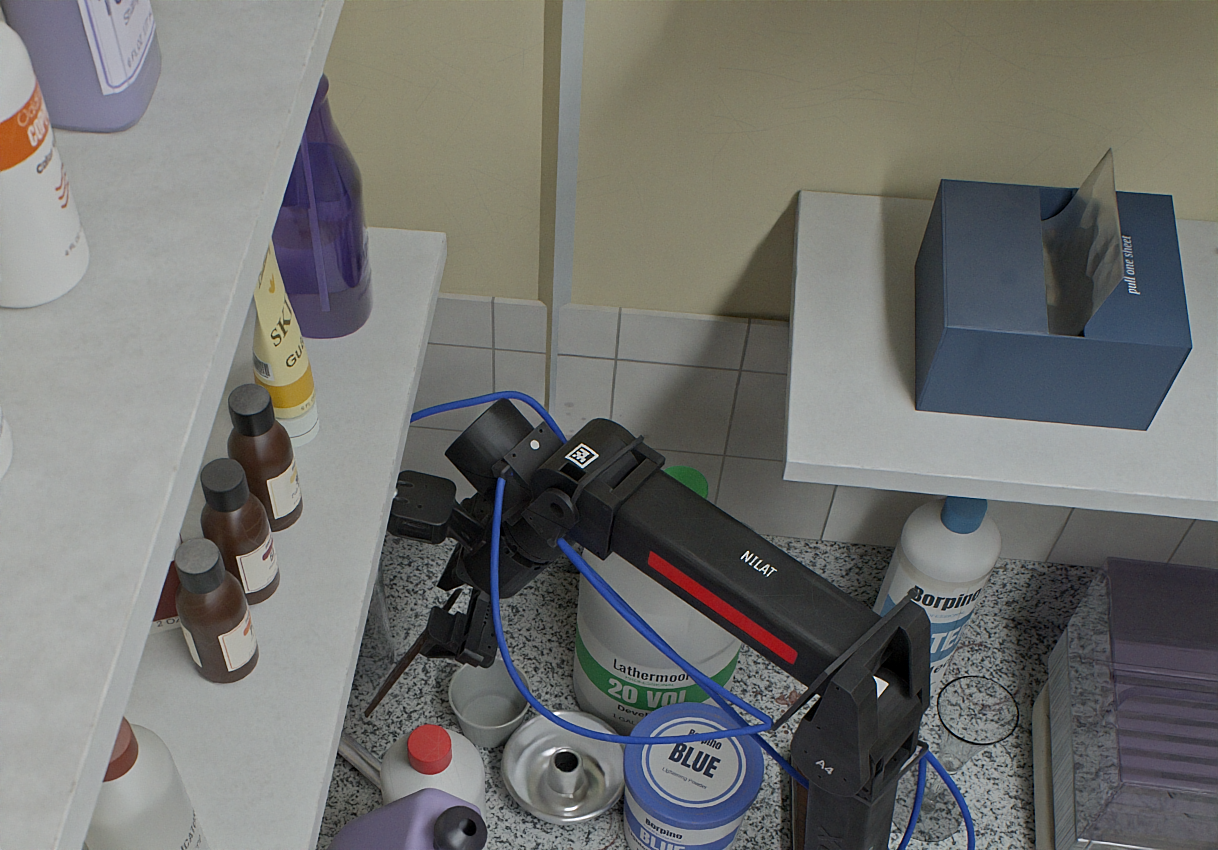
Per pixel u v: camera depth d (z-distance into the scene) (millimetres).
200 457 511
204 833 790
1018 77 992
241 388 819
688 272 1178
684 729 1271
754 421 1299
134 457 490
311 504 902
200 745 818
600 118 1068
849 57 998
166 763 666
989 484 951
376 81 1069
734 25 991
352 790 1394
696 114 1053
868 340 1012
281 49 598
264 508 823
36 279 514
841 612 932
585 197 1130
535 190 1131
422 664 1464
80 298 528
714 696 1078
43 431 497
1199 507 940
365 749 1394
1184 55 962
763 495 1382
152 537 472
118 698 455
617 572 1238
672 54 1016
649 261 1174
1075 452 956
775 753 1099
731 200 1112
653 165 1096
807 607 934
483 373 1298
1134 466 949
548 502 999
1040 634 1460
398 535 1101
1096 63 976
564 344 1254
